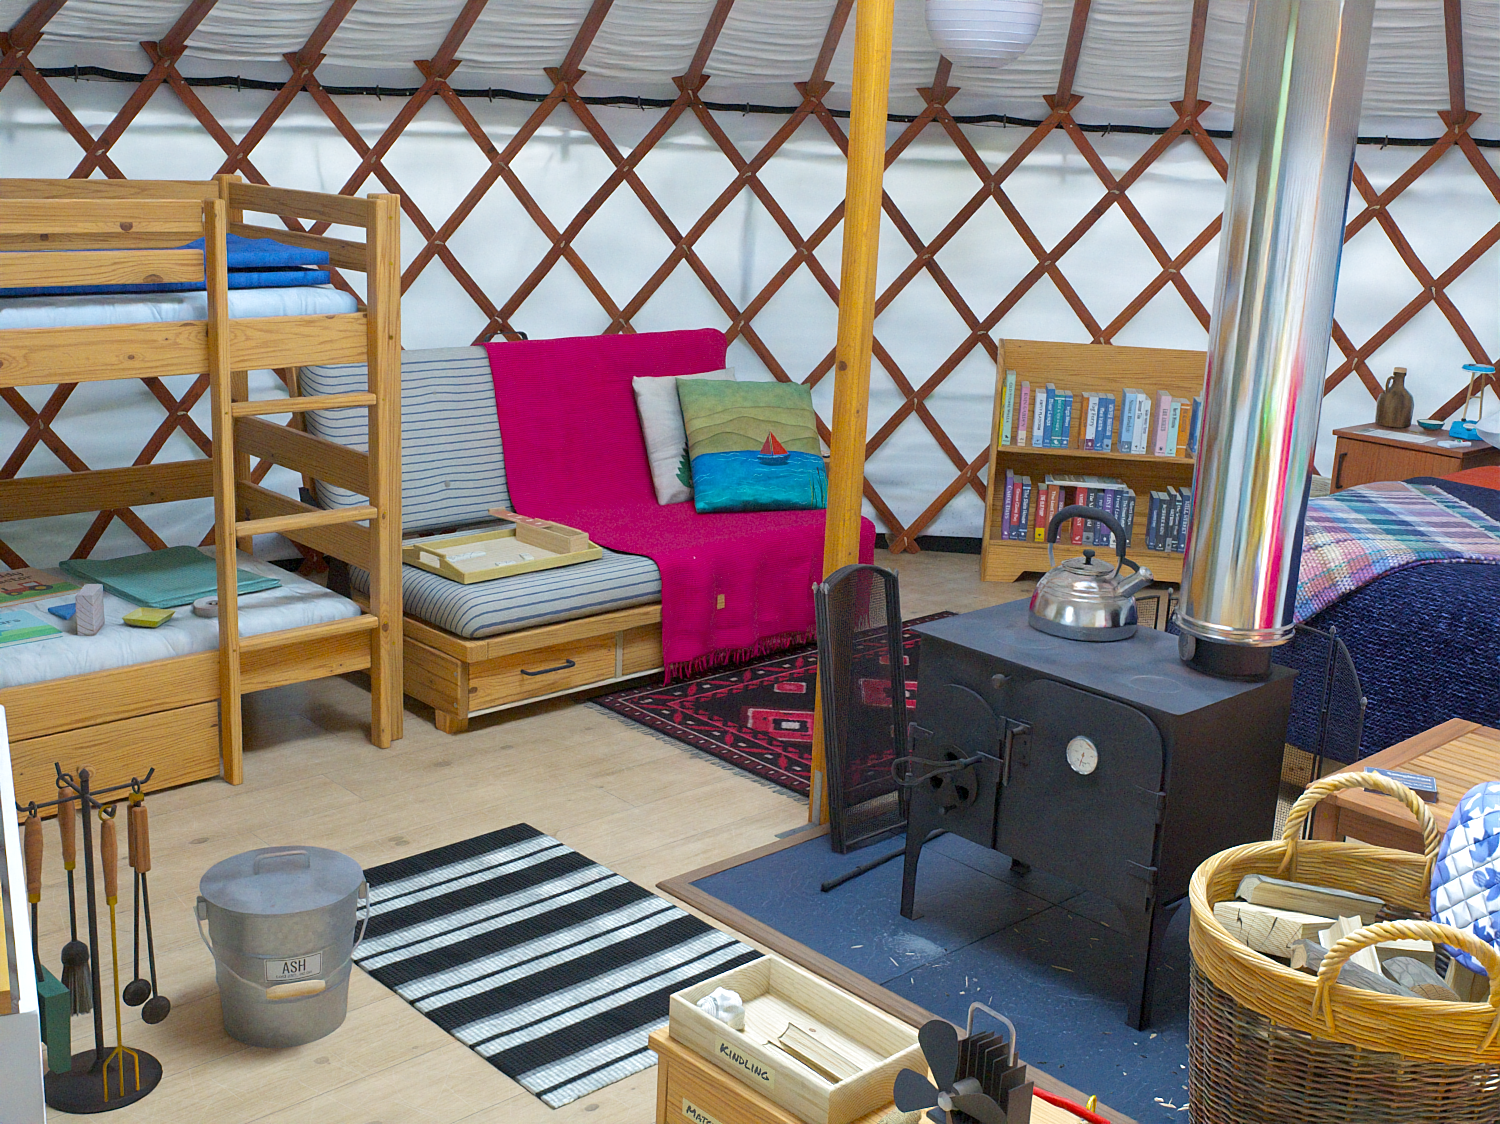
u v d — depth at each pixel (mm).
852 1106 1884
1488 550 3703
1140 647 3068
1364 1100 2122
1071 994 2987
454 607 4000
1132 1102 2662
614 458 4955
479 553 4264
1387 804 2750
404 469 4484
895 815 3622
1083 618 3075
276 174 5088
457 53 5198
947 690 3068
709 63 5444
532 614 4098
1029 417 5776
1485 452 5091
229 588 3616
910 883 3222
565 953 3056
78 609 3582
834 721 3465
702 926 3177
